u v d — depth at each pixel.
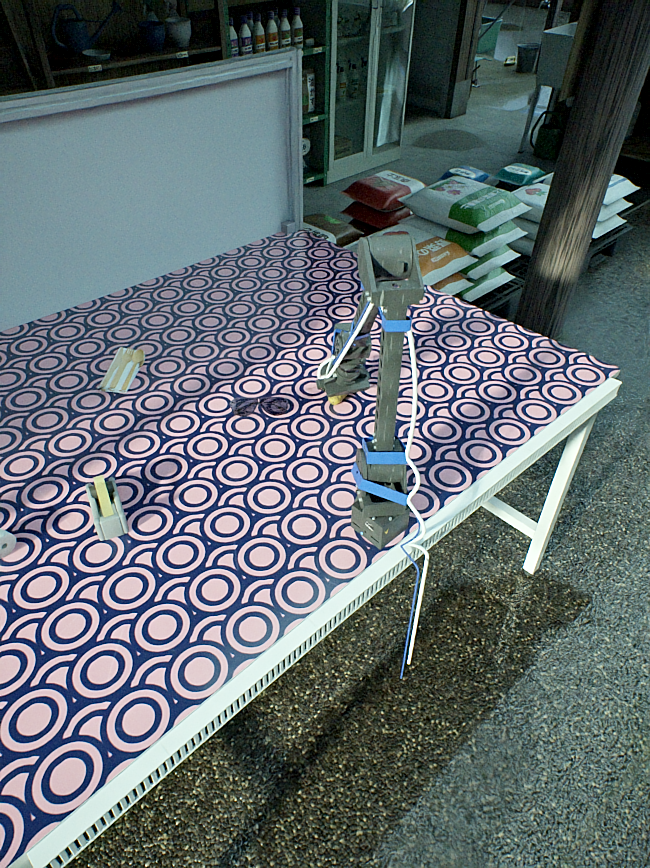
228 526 1.315
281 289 2.080
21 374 1.714
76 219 1.861
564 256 3.137
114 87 1.728
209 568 1.235
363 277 1.046
